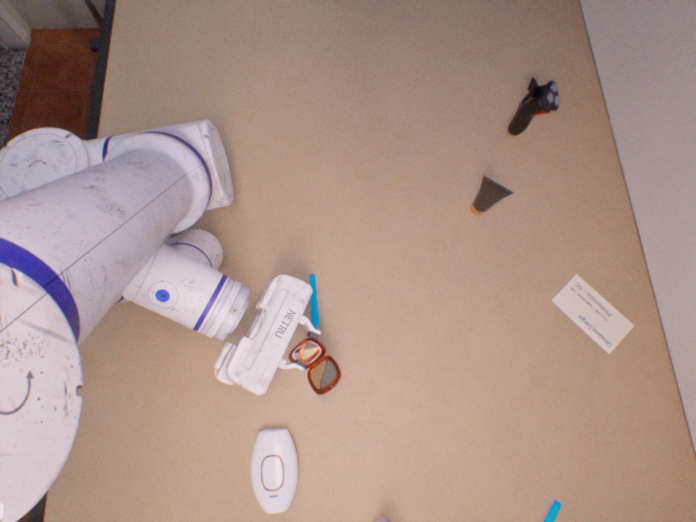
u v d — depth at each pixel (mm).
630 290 889
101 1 2044
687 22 779
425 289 886
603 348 852
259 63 1046
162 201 458
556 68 1047
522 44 1068
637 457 797
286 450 758
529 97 892
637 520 767
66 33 2188
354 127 996
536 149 983
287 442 766
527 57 1056
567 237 921
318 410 817
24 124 2033
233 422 810
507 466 791
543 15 1094
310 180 956
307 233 920
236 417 813
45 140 649
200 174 602
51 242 263
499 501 774
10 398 176
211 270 622
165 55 1051
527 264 903
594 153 981
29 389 187
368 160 972
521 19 1090
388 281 891
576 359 848
